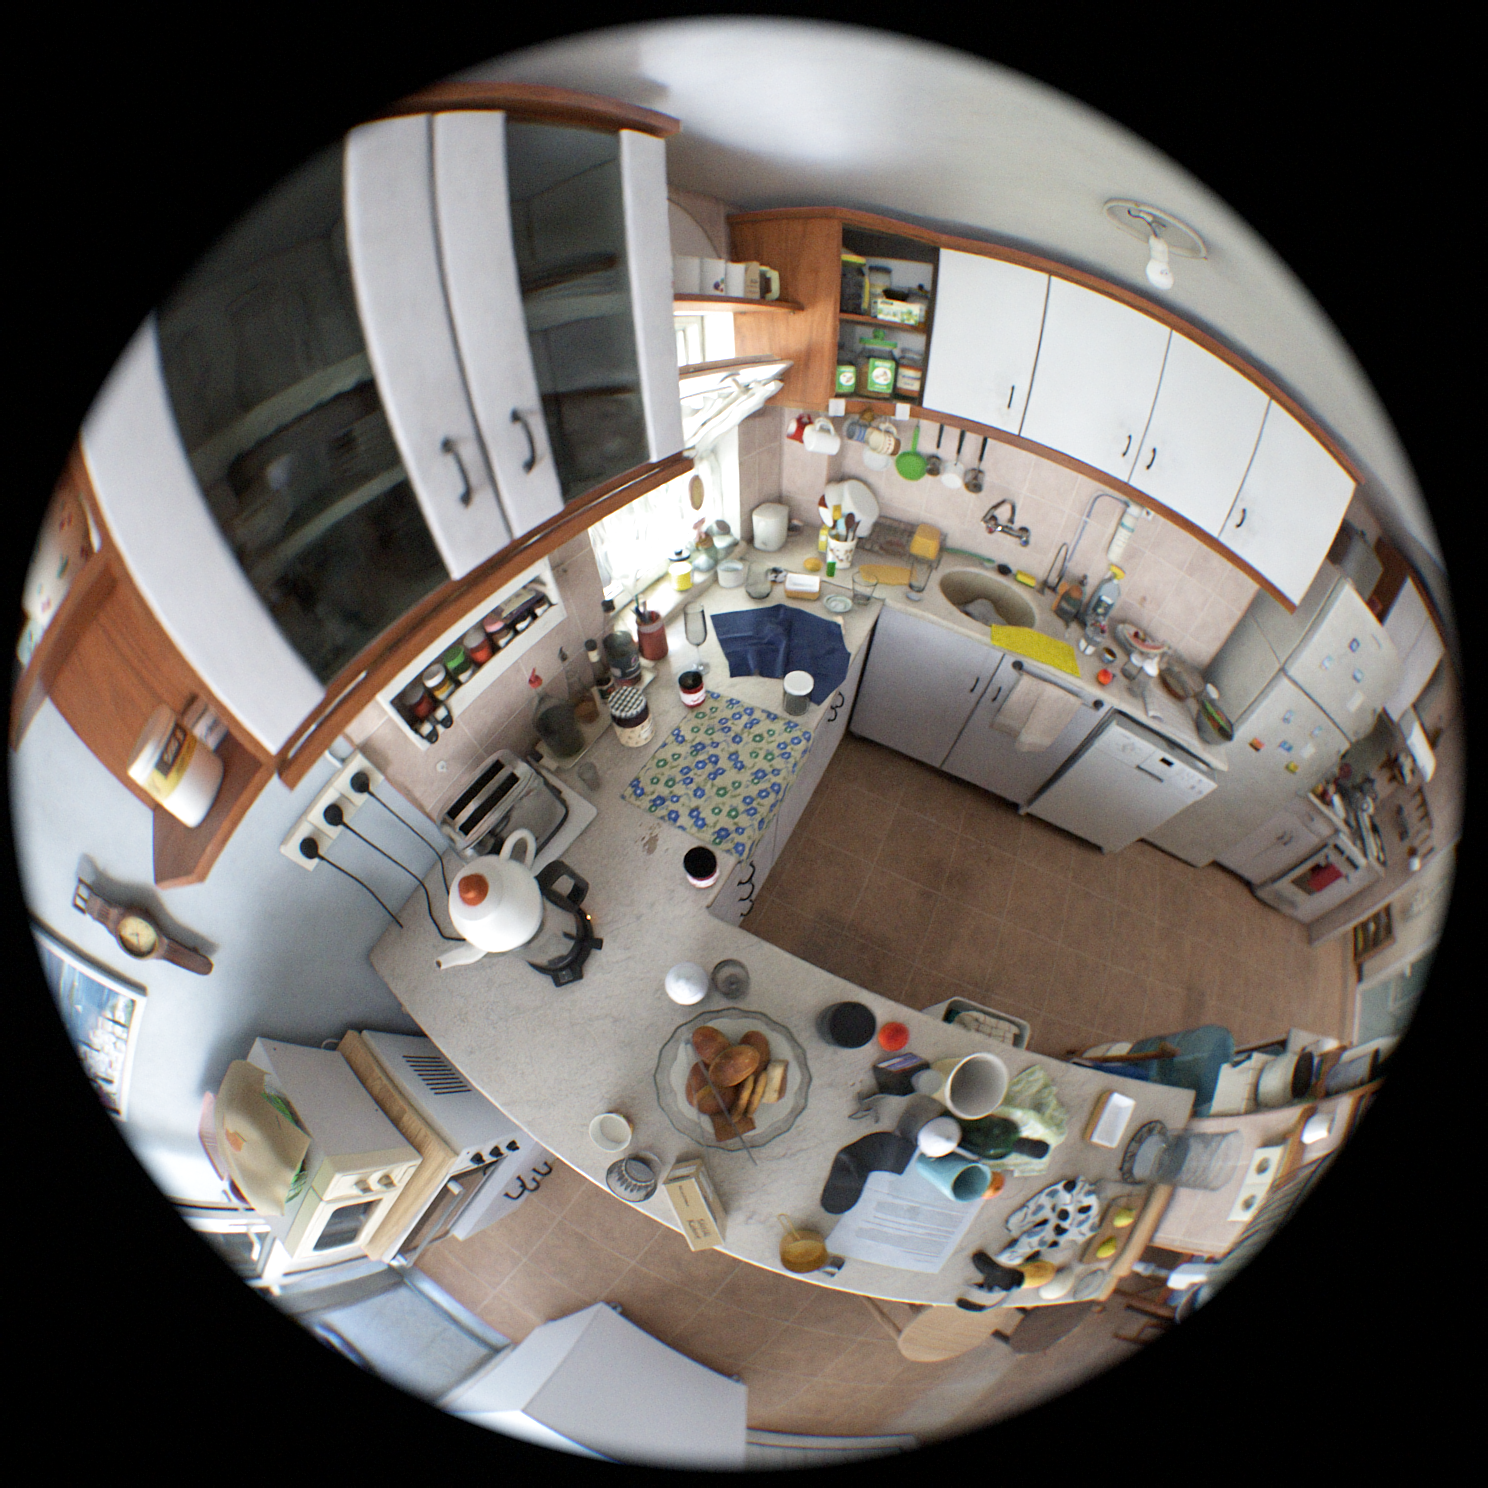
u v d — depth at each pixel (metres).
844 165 0.299
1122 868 1.633
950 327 0.800
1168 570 1.104
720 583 1.478
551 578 0.812
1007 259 0.517
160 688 0.211
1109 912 1.511
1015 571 1.580
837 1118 0.566
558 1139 0.532
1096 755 1.298
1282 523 0.469
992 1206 0.396
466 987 0.701
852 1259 0.372
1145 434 0.683
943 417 1.053
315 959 0.566
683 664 1.239
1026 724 1.388
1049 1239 0.292
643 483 0.596
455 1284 0.492
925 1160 0.469
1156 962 1.302
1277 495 0.432
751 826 0.928
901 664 1.634
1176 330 0.354
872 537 1.723
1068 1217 0.307
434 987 0.692
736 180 0.412
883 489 1.646
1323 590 0.444
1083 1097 0.498
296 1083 0.351
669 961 0.759
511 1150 0.693
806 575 1.430
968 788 1.980
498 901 0.517
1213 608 1.037
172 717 0.179
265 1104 0.219
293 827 0.498
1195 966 1.220
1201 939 1.295
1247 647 0.965
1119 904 1.524
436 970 0.715
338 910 0.622
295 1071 0.377
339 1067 0.514
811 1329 0.526
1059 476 1.171
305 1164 0.219
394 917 0.736
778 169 0.349
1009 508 1.396
